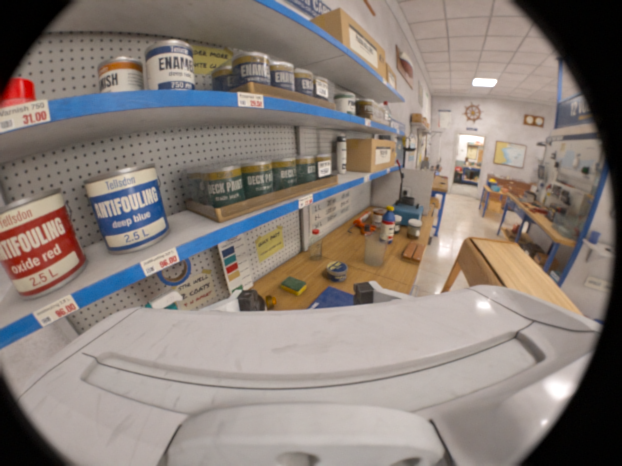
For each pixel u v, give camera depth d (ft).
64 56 0.758
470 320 0.180
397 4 4.814
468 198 17.729
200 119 1.478
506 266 2.832
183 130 1.760
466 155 24.235
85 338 0.183
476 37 5.497
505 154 13.820
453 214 13.449
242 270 2.553
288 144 2.939
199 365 0.167
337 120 2.317
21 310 0.546
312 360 0.171
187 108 1.043
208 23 1.201
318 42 1.749
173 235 1.330
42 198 0.647
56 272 0.728
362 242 4.008
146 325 0.234
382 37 4.832
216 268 2.489
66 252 0.798
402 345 0.171
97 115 0.678
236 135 2.243
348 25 2.063
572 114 4.072
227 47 1.769
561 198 4.700
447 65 9.407
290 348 0.192
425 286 6.714
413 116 8.930
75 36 0.748
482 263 3.135
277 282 3.010
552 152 5.681
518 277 2.496
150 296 1.872
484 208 12.371
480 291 0.232
